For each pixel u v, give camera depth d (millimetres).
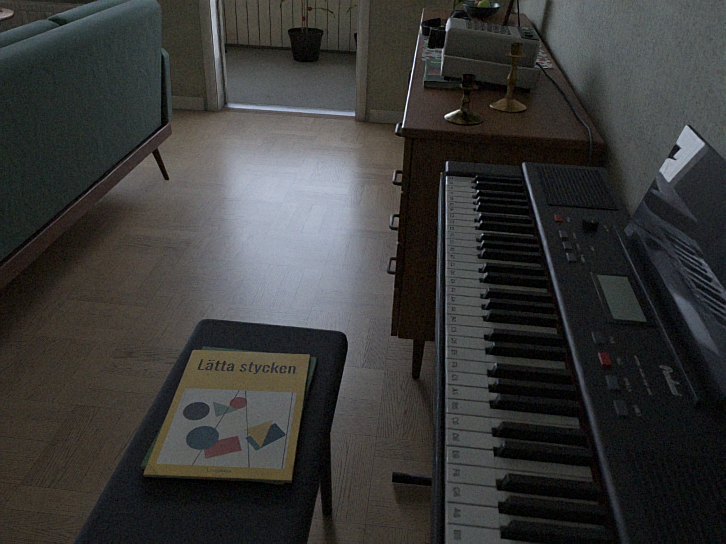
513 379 705
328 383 1113
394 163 3335
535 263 945
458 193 1144
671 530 538
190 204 2832
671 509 556
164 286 2264
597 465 613
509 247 966
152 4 2546
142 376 1857
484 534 551
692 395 676
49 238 2050
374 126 3826
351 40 5309
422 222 1542
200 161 3260
